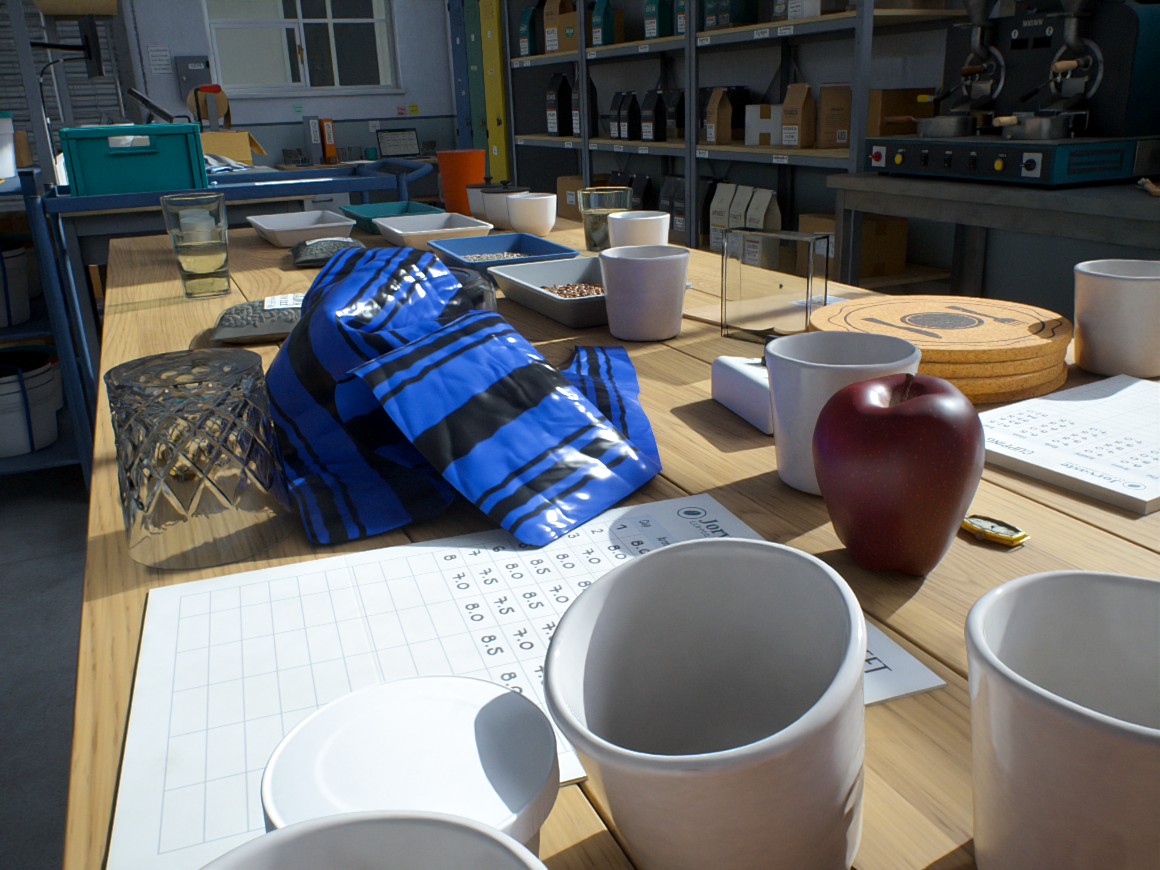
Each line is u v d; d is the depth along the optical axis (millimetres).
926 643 408
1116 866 236
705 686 310
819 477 469
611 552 496
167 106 7128
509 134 5690
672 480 590
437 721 267
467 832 199
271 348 951
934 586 454
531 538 504
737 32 3413
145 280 1366
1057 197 2159
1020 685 239
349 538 519
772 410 564
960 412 428
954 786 324
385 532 533
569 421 562
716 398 733
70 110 4391
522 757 252
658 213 1351
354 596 461
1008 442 607
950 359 702
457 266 1276
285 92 7407
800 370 528
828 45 3691
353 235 1758
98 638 435
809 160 3169
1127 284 722
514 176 5773
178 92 7131
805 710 298
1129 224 2050
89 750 359
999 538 490
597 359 828
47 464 2969
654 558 292
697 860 248
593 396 706
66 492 3156
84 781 342
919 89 3157
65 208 2226
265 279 1338
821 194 3874
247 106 7345
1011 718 244
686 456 628
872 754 341
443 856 202
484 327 589
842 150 3134
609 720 288
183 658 414
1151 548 483
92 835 316
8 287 2922
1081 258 2845
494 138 5837
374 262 689
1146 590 286
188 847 307
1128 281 721
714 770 223
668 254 951
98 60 2843
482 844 197
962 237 3217
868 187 2709
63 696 2045
